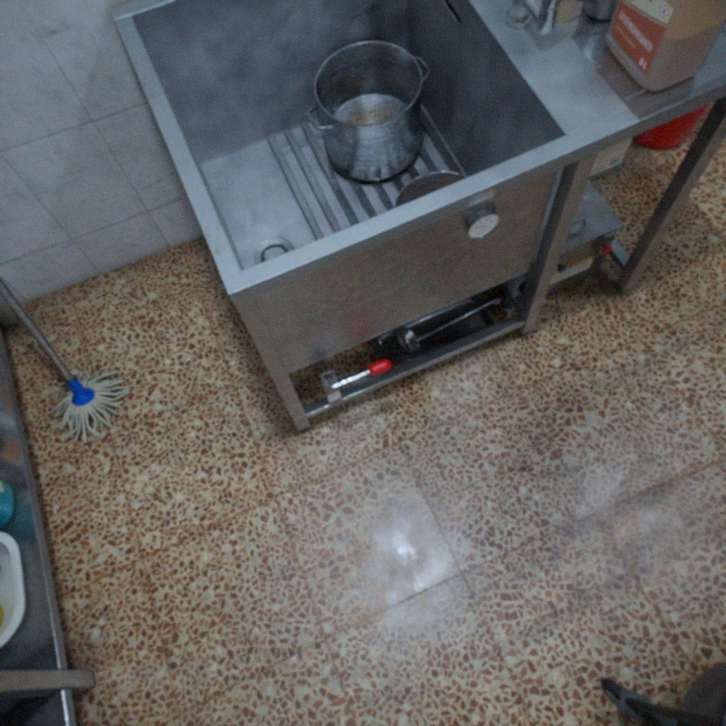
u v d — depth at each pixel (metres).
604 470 1.910
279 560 1.882
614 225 1.941
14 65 1.660
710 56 1.408
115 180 2.039
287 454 2.010
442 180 1.784
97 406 2.072
